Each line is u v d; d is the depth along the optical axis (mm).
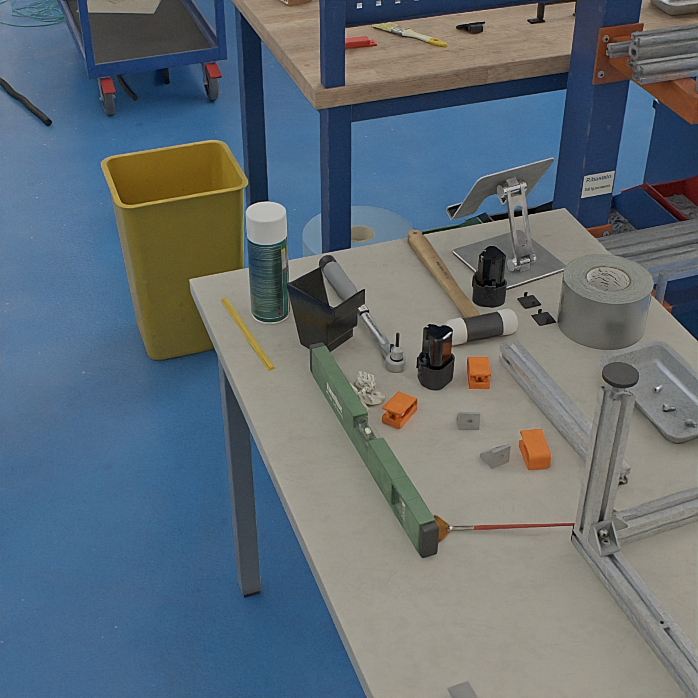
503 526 1411
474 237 1975
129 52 4071
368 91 2120
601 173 2250
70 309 3081
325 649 2177
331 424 1580
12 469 2576
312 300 1654
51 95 4179
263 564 2350
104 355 2917
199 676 2126
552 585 1347
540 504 1455
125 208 2581
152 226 2639
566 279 1716
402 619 1307
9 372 2860
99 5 4449
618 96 2155
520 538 1408
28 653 2165
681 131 3180
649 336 1745
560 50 2235
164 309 2799
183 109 4079
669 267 2180
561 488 1479
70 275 3215
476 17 2375
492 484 1485
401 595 1335
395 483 1415
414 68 2162
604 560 1339
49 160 3770
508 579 1355
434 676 1243
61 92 4200
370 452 1479
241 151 3817
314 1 2449
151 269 2713
